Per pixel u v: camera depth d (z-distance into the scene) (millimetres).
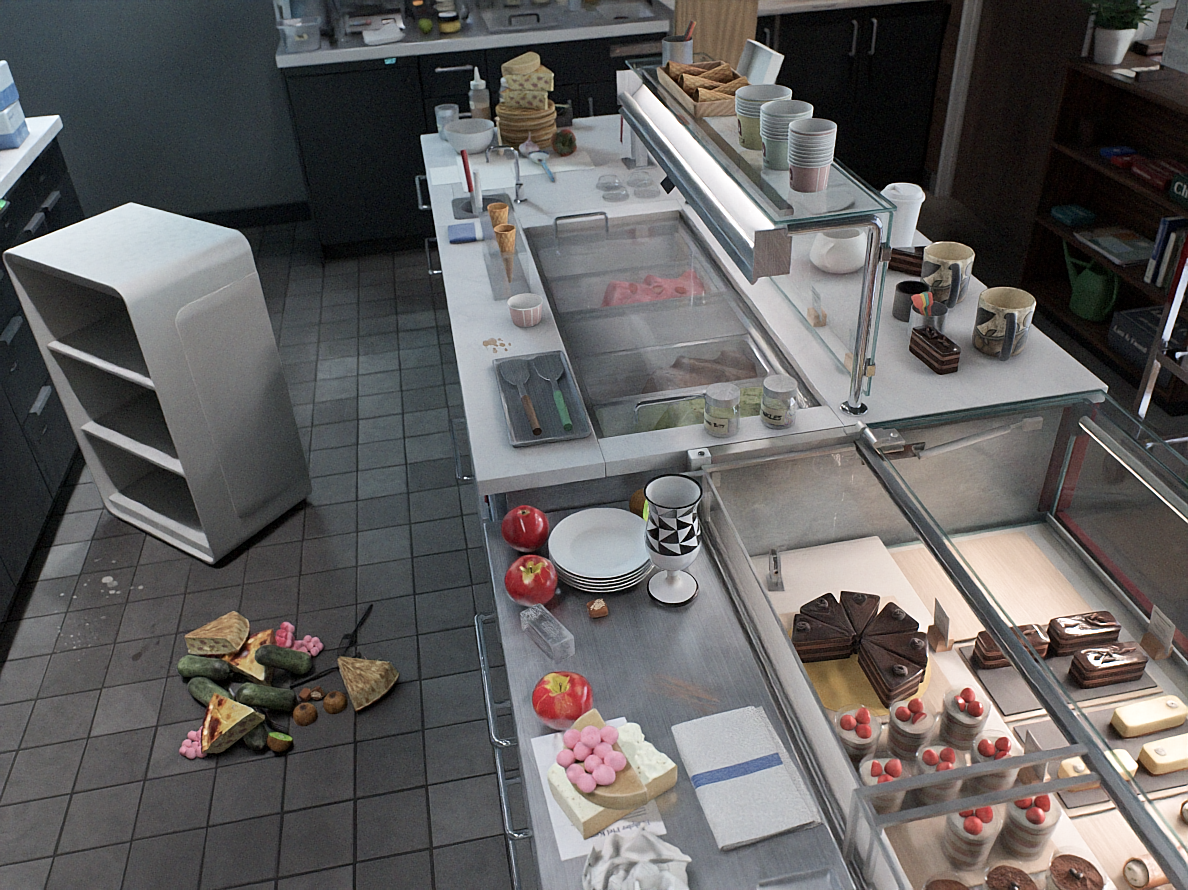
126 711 2394
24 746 2320
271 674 2450
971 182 4652
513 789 2160
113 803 2178
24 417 2835
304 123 4150
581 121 3191
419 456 3227
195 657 2455
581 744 1156
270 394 2770
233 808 2152
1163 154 3349
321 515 2995
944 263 1973
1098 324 3572
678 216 2542
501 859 2022
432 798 2150
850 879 1099
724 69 2065
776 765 1212
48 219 3232
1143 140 3432
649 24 4159
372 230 4457
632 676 1358
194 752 2261
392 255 4592
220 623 2498
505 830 1507
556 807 1193
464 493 3051
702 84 2026
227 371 2622
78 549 2915
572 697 1251
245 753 2273
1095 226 3601
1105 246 3421
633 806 1136
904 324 1970
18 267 2600
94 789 2213
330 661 2498
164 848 2079
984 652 1565
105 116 4563
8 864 2068
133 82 4507
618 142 2997
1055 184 3659
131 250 2496
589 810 1144
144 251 2486
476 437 1709
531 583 1436
